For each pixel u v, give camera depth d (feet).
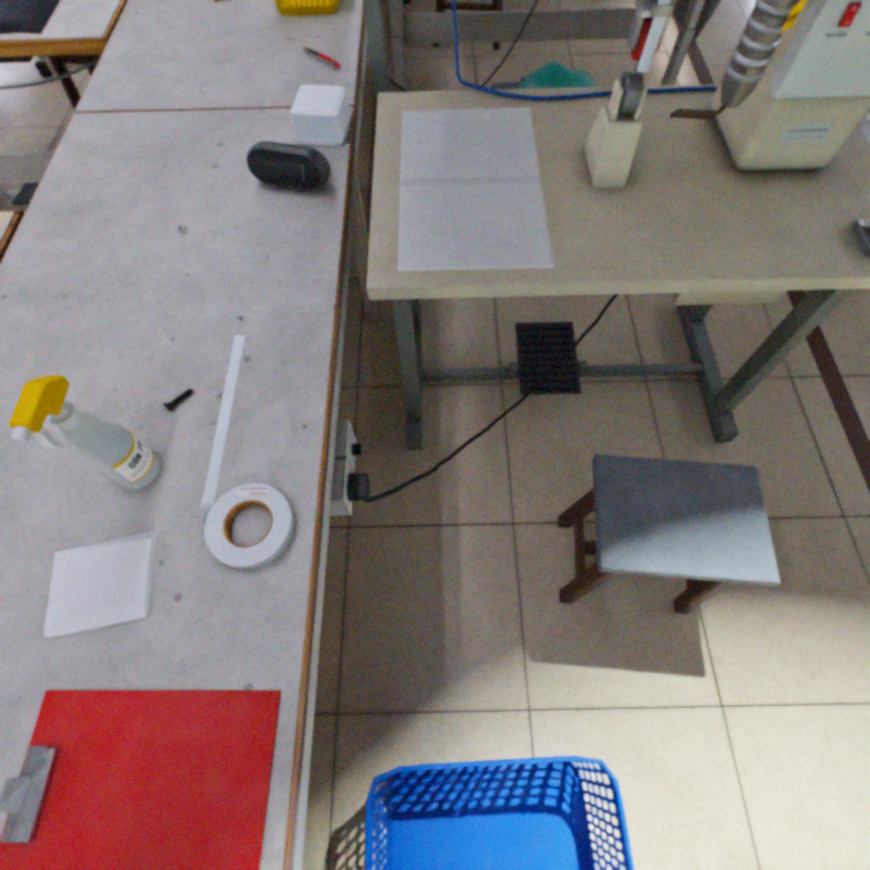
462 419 5.691
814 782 4.161
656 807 4.102
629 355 6.037
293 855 2.190
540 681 4.516
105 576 2.516
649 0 2.791
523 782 4.180
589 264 3.265
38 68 8.588
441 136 3.845
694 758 4.246
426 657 4.615
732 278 3.198
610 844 3.577
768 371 4.776
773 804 4.100
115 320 3.242
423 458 5.487
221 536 2.545
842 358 5.978
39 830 2.072
